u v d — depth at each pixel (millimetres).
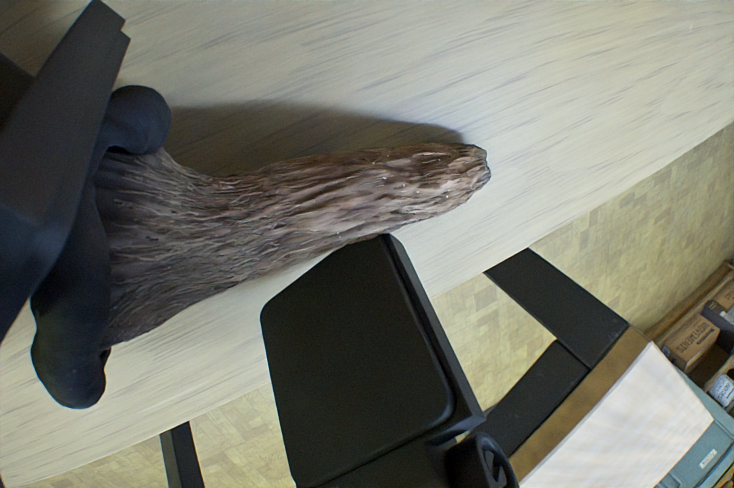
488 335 1454
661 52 119
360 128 92
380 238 82
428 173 84
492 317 1415
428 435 61
